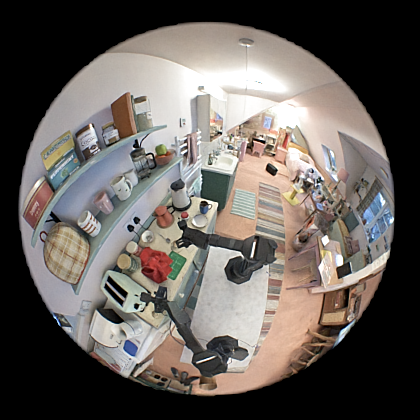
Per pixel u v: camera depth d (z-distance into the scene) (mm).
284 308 852
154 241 745
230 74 510
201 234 429
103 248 436
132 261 556
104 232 317
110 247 492
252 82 576
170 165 644
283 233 1717
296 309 769
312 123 1373
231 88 1036
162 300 337
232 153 1825
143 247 706
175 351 481
